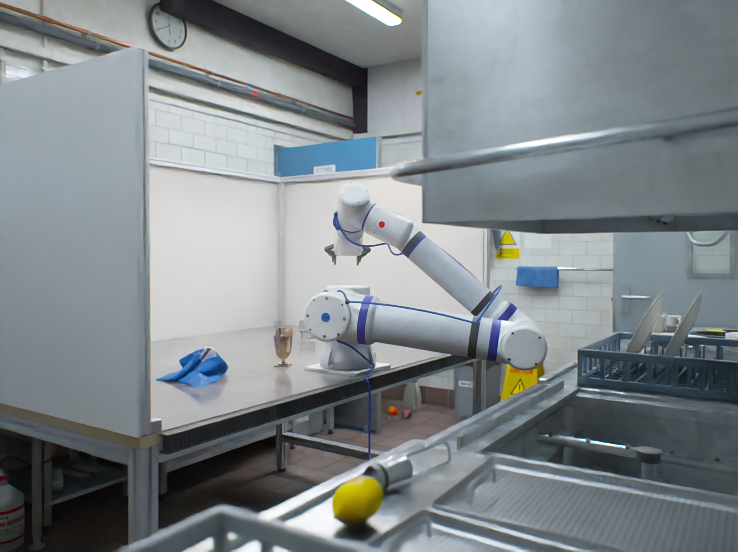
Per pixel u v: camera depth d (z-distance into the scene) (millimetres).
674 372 1662
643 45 994
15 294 1677
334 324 1992
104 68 1443
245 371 2201
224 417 1586
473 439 1247
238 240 3416
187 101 4178
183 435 1471
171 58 3995
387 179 3280
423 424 4695
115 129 1425
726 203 936
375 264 3331
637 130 956
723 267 4131
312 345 2843
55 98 1556
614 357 1741
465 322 1941
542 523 853
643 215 998
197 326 3192
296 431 4109
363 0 3938
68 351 1545
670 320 3154
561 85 1064
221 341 2974
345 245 2176
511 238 4901
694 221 1587
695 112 956
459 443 1206
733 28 928
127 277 1411
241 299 3440
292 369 2240
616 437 1643
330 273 3498
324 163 4638
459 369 4763
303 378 2076
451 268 2093
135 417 1403
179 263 3094
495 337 1904
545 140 1036
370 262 3348
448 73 1176
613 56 1018
